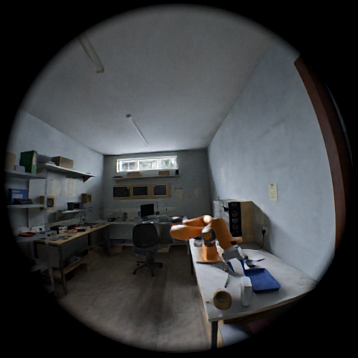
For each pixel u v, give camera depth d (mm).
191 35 799
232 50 914
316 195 634
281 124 893
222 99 1597
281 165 942
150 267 2001
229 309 521
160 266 2151
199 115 1972
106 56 902
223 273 856
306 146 691
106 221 2882
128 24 672
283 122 868
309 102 611
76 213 2303
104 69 1012
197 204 3453
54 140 1882
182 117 2013
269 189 1106
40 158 1613
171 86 1360
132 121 1937
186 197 3478
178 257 2556
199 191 3497
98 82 1172
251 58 972
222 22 683
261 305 502
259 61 988
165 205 3450
